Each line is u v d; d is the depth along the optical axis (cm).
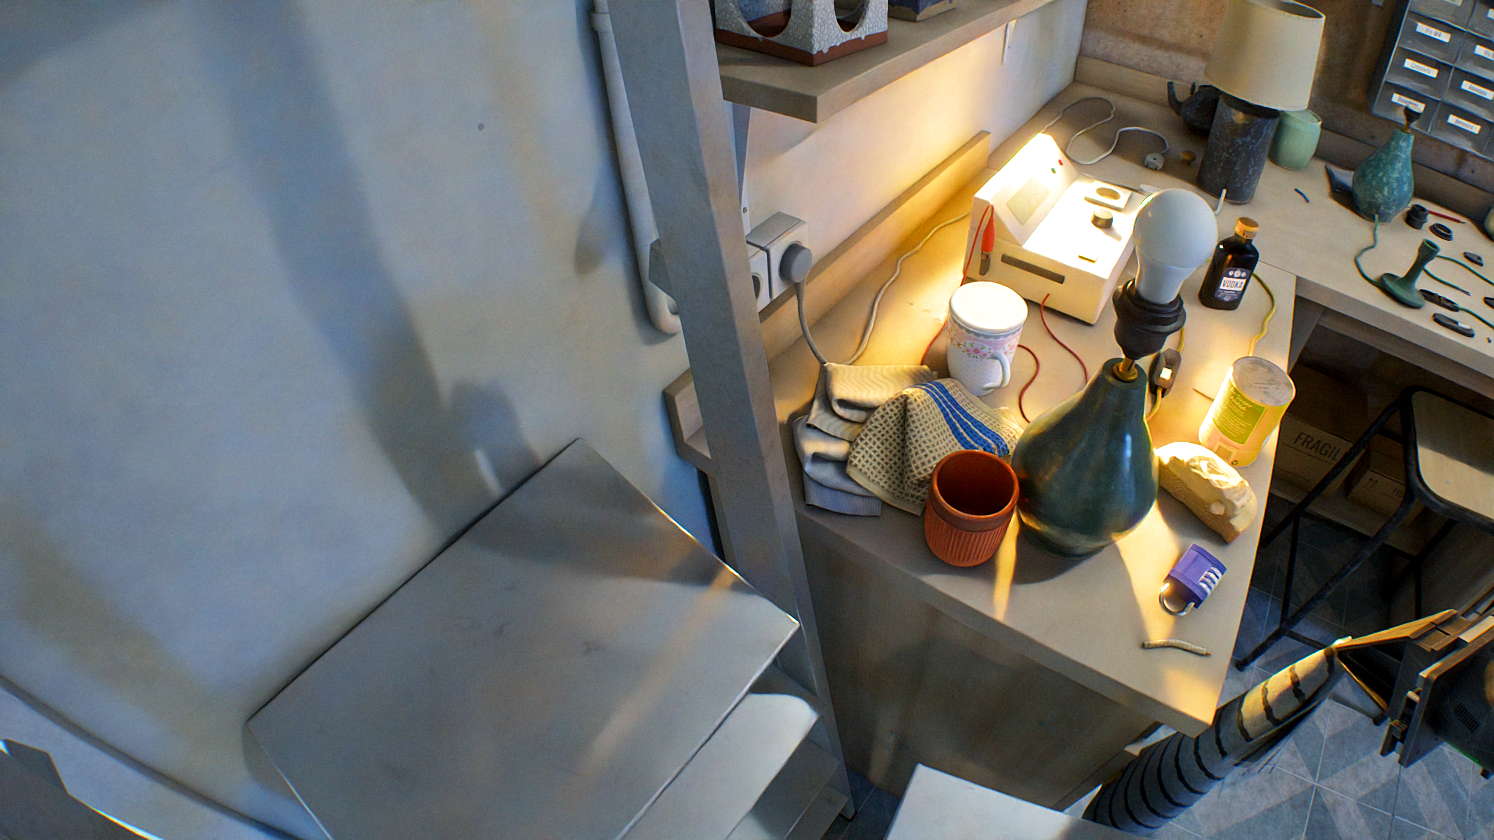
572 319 54.7
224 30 25.2
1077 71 161.0
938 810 46.9
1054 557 60.7
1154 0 141.8
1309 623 137.8
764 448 42.7
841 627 80.7
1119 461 52.1
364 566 43.6
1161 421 73.8
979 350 71.2
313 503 38.5
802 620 57.2
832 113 44.9
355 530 42.1
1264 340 84.8
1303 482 150.7
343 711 38.9
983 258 89.0
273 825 39.5
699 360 40.6
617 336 60.2
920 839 45.1
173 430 28.9
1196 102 134.9
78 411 23.7
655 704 46.1
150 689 29.3
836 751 83.6
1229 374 66.0
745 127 61.4
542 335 52.5
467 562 49.2
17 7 16.0
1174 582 56.3
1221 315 89.0
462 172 41.1
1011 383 79.1
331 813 34.0
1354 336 99.1
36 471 21.9
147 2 21.3
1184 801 52.9
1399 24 102.3
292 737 36.3
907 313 89.2
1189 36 141.5
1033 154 97.4
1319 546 154.6
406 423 43.7
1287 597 126.1
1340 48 121.4
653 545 54.5
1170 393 77.3
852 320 88.1
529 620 47.7
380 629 43.7
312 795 34.3
